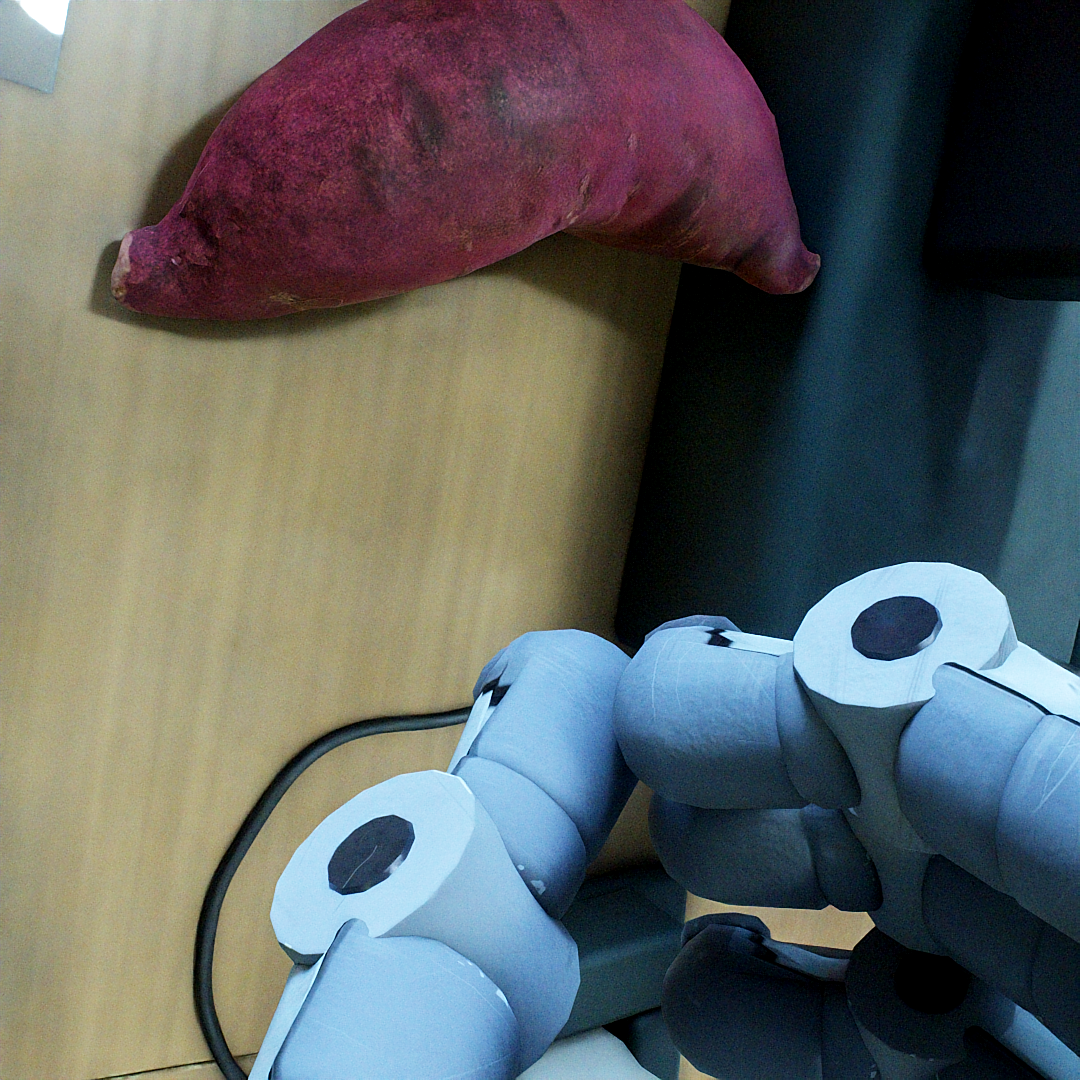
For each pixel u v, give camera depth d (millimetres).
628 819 400
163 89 277
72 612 288
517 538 354
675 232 297
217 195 255
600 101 256
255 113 249
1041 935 88
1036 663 80
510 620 358
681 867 108
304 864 94
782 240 307
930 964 107
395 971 80
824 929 467
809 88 329
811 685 84
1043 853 70
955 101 323
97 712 296
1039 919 88
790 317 327
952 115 323
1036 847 70
